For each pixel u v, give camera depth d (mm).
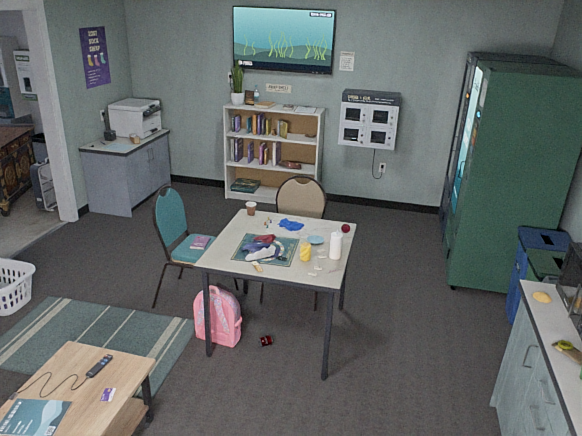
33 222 4972
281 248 3114
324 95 5281
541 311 2303
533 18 4512
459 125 4966
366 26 4890
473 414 2851
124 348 3262
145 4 5327
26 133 5485
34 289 3867
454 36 4736
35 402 2264
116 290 3901
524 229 3571
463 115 4371
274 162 5504
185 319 3580
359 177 5577
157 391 2927
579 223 3400
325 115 5371
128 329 3448
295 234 3308
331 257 3016
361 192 5648
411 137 5247
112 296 3822
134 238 4733
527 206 3626
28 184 5539
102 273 4127
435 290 4076
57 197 4925
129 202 5088
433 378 3117
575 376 1900
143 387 2595
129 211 5137
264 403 2875
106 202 5160
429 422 2786
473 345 3433
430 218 5432
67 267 4193
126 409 2617
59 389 2351
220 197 5767
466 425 2774
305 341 3411
